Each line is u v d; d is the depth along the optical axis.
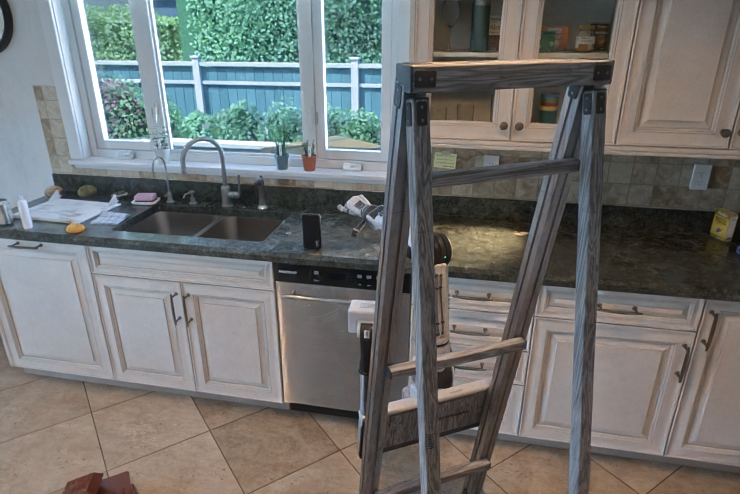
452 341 2.256
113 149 3.035
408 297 2.218
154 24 2.725
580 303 1.242
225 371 2.574
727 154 2.014
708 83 1.950
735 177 2.357
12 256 2.573
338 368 2.429
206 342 2.540
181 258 2.376
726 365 2.050
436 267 1.610
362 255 2.218
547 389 2.257
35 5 2.729
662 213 2.468
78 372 2.784
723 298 1.924
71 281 2.557
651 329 2.054
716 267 2.103
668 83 1.976
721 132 1.979
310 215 2.223
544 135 2.137
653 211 2.472
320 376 2.467
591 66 1.089
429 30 2.072
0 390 2.833
